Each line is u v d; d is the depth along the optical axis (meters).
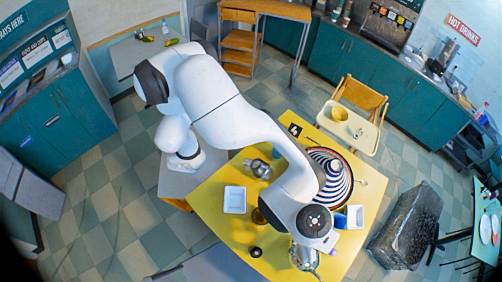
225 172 0.710
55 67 0.732
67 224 0.543
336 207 0.566
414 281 0.489
